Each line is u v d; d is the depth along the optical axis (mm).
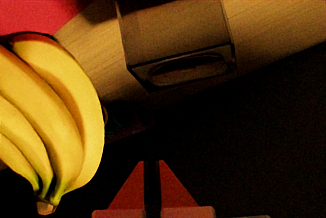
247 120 728
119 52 521
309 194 647
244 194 726
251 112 724
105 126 719
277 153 689
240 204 730
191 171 802
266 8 473
